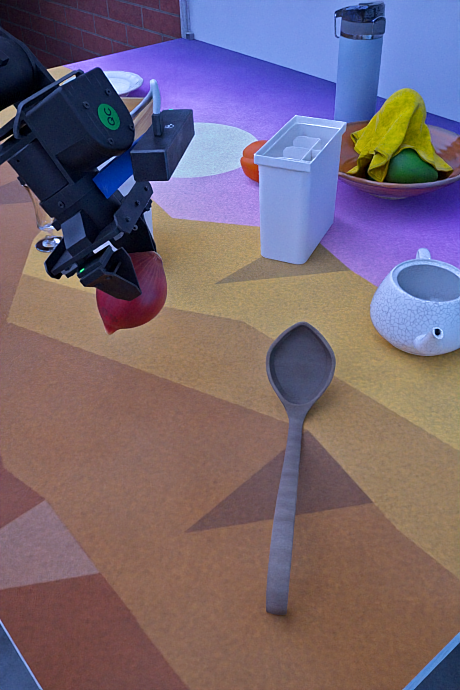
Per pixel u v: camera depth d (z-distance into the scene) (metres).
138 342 0.856
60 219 0.623
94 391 0.786
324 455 0.700
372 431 0.726
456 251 1.013
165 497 0.662
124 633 0.552
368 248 1.025
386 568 0.594
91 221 0.613
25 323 0.894
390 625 0.552
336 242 1.041
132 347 0.849
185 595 0.578
